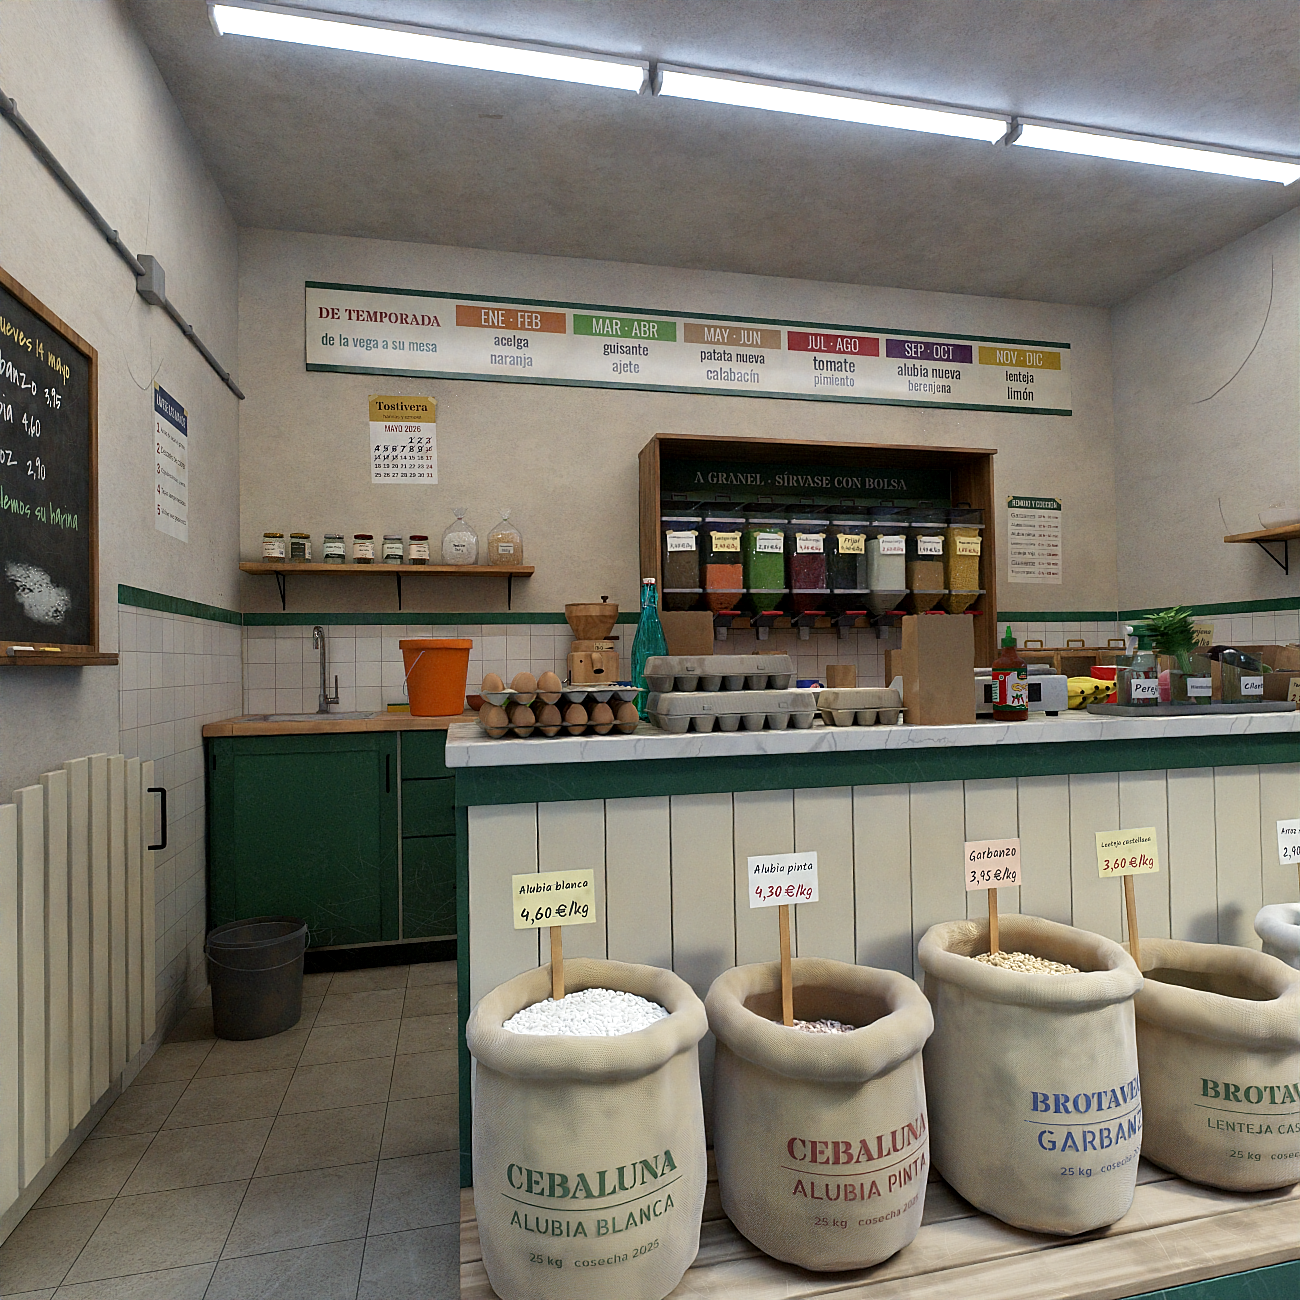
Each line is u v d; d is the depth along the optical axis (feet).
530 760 4.795
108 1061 5.968
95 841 5.800
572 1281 3.602
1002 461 13.553
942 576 12.229
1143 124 9.205
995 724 5.492
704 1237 4.326
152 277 7.511
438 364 11.534
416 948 9.864
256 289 11.063
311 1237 5.155
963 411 13.408
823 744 5.203
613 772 4.985
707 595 11.470
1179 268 12.660
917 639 5.529
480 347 11.667
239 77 8.254
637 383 12.165
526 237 11.440
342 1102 6.748
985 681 5.967
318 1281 4.785
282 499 11.090
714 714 5.175
